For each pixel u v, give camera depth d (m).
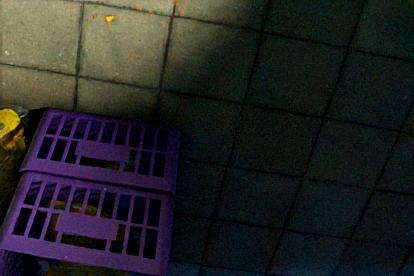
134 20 1.424
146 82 1.526
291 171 1.675
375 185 1.693
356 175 1.674
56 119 1.587
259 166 1.670
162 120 1.593
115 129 1.543
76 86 1.542
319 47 1.444
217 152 1.647
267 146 1.628
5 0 1.403
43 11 1.418
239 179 1.701
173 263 1.923
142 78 1.519
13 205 1.303
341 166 1.657
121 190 1.393
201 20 1.417
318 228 1.803
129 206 1.434
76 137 1.620
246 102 1.548
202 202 1.759
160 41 1.455
